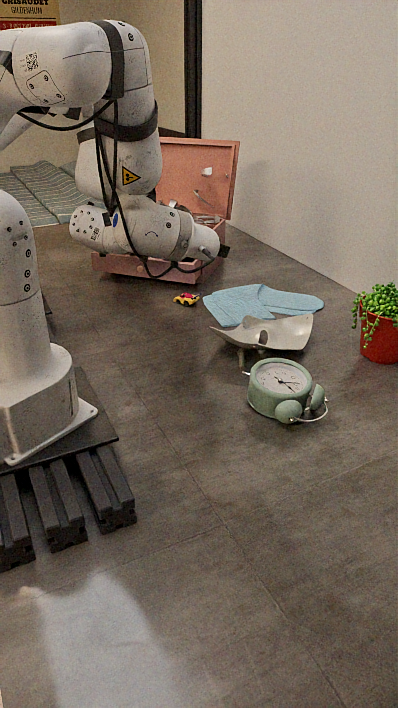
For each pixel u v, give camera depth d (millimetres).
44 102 534
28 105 560
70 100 514
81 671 401
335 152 1016
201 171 1157
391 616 443
